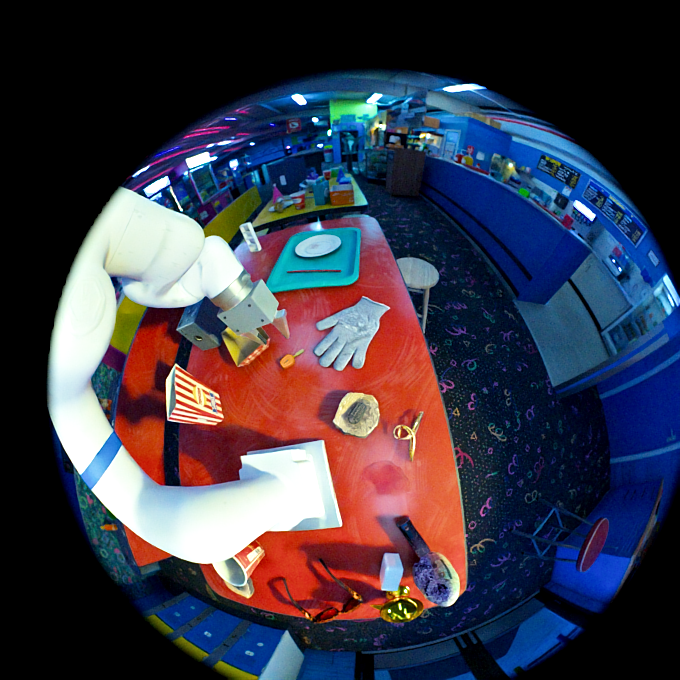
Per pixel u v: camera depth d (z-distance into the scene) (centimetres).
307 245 59.8
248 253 61.7
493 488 98.9
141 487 8.5
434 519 32.9
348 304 49.4
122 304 60.8
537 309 151.5
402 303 49.8
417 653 42.4
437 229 192.9
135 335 35.5
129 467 8.0
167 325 54.9
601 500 79.9
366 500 34.4
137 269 5.6
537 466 101.6
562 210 131.0
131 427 32.6
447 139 175.7
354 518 33.1
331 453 37.3
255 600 22.9
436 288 150.0
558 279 112.7
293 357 43.5
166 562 57.9
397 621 19.3
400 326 47.1
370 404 38.4
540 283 123.8
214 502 11.2
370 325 45.8
